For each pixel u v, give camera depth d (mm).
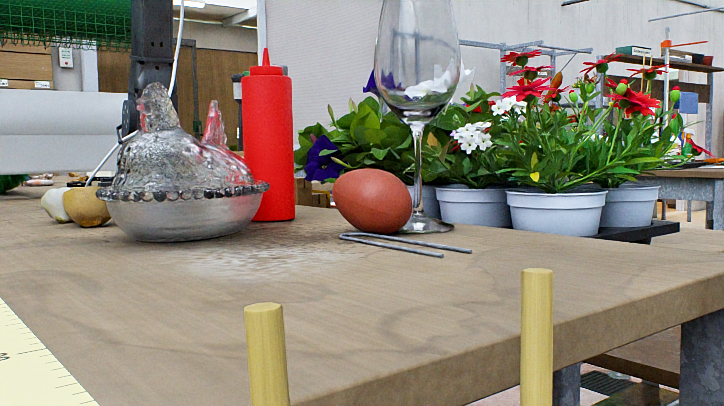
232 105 7583
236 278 394
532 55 723
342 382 216
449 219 776
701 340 432
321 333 274
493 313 301
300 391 209
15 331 284
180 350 254
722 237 924
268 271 415
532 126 642
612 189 725
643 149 650
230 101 7564
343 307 318
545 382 174
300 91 4619
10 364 239
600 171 679
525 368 176
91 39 1163
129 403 201
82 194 661
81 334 279
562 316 294
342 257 463
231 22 10172
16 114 1066
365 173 567
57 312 318
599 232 702
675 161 3786
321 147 892
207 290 362
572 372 682
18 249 530
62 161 1117
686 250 467
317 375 223
